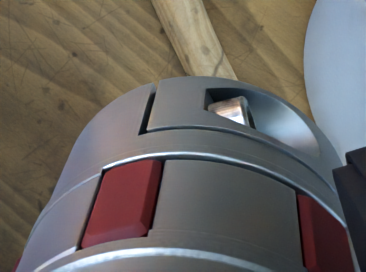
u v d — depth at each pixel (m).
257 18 0.370
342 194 0.081
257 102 0.130
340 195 0.083
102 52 0.351
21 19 0.348
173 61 0.356
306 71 0.362
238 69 0.361
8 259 0.318
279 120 0.130
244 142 0.111
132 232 0.090
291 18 0.374
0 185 0.326
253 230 0.091
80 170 0.117
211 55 0.335
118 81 0.348
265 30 0.369
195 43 0.335
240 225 0.091
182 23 0.337
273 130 0.129
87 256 0.088
